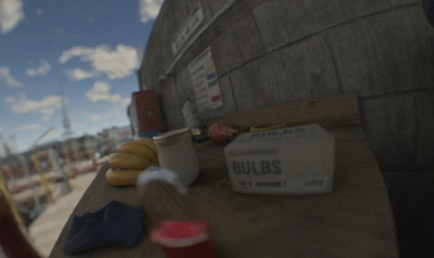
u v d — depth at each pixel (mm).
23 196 1159
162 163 186
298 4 293
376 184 72
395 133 172
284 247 65
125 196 183
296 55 365
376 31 155
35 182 1709
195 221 65
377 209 51
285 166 119
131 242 85
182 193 64
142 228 109
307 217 84
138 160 236
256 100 541
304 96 383
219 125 404
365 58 205
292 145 113
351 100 236
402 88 140
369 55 194
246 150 139
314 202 97
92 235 73
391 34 125
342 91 285
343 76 270
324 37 278
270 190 131
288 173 119
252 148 135
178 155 183
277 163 123
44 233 544
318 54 309
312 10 270
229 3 427
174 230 68
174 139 171
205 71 756
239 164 146
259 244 75
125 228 94
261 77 495
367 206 59
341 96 256
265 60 461
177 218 125
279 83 443
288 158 117
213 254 63
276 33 392
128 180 213
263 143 133
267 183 132
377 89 199
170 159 180
